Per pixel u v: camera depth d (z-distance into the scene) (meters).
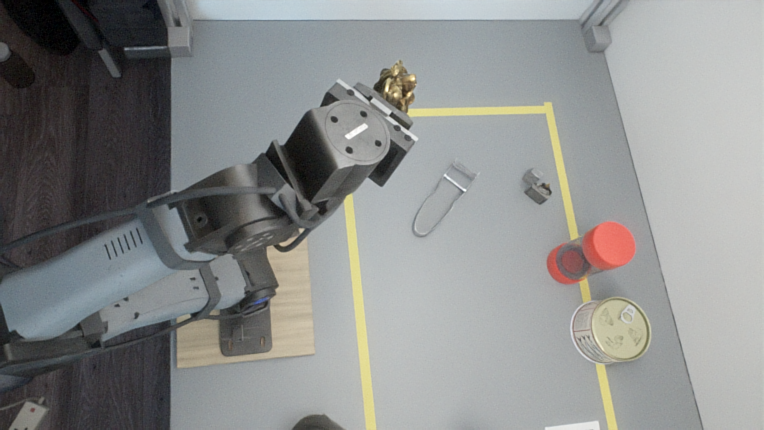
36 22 1.603
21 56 1.796
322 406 0.829
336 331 0.866
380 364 0.861
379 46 1.039
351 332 0.869
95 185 1.703
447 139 1.000
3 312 0.444
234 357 0.818
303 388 0.833
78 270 0.445
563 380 0.896
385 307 0.889
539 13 1.094
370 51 1.033
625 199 1.016
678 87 0.913
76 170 1.708
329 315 0.872
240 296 0.691
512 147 1.015
